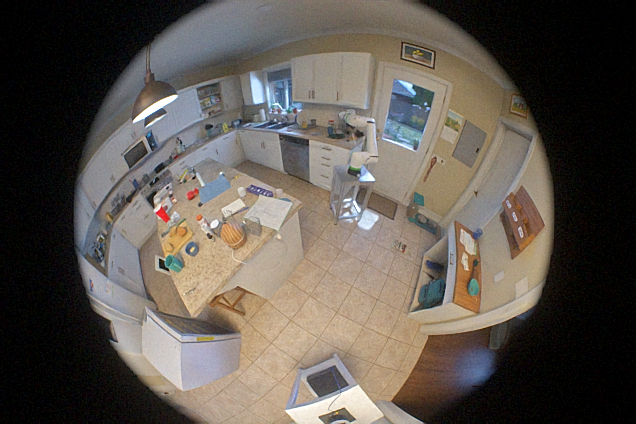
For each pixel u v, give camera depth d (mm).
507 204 398
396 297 1259
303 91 1556
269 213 840
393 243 1691
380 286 1363
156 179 1438
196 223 790
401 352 826
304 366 828
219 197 959
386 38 606
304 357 896
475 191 1107
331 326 1114
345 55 913
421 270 1314
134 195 1123
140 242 1377
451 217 1642
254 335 1011
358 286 1382
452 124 958
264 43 1091
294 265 1442
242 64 1726
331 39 916
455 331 532
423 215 2048
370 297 1292
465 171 1177
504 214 458
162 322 353
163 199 981
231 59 1430
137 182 1225
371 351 899
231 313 1132
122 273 578
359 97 1274
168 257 519
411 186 1916
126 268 725
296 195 2313
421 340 860
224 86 1805
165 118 1207
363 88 1158
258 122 2610
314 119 2051
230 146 2600
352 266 1539
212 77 1580
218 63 1375
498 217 546
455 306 540
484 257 616
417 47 496
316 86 1416
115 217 787
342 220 1979
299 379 583
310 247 1706
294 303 1270
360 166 1368
